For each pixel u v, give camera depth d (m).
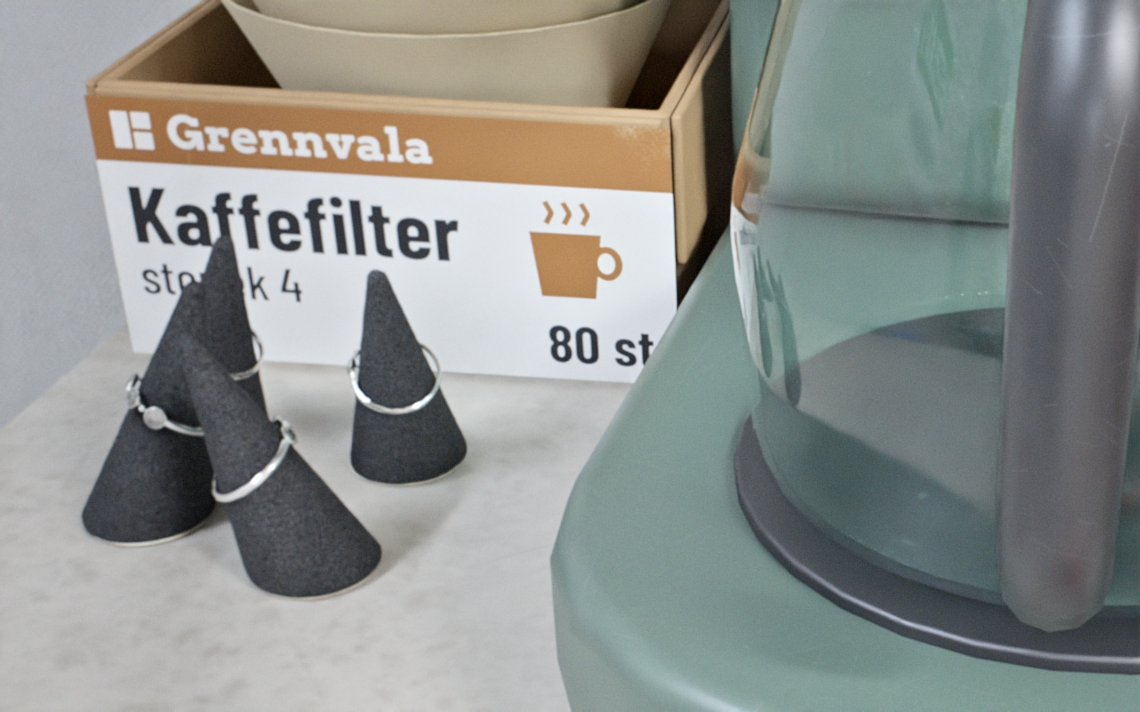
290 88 0.466
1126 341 0.234
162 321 0.463
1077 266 0.227
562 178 0.439
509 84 0.452
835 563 0.322
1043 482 0.241
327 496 0.382
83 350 0.726
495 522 0.410
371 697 0.355
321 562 0.379
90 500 0.399
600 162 0.436
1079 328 0.231
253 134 0.438
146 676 0.357
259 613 0.377
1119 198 0.224
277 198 0.445
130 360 0.468
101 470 0.398
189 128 0.438
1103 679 0.302
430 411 0.414
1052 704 0.296
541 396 0.460
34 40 0.666
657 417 0.371
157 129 0.438
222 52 0.499
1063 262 0.227
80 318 0.720
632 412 0.372
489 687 0.359
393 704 0.353
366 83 0.448
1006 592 0.259
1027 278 0.231
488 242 0.448
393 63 0.441
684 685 0.298
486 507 0.415
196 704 0.351
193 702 0.351
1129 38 0.219
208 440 0.368
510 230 0.446
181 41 0.474
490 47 0.441
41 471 0.420
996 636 0.306
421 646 0.369
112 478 0.393
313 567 0.378
